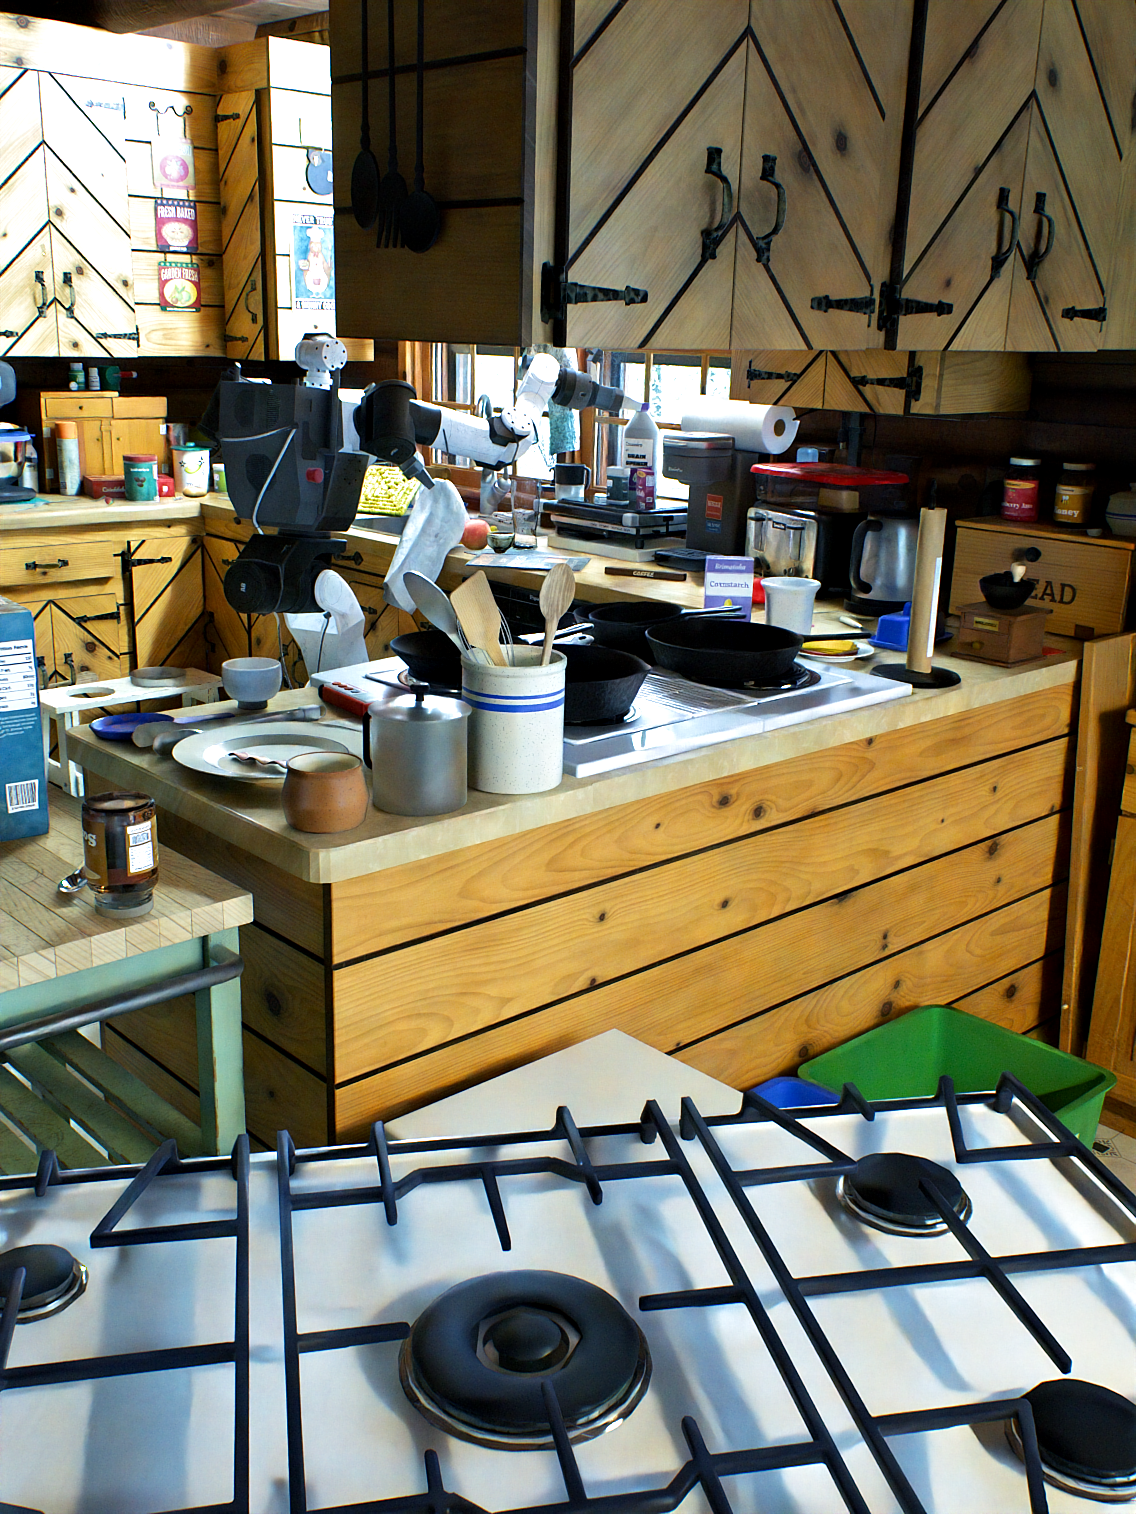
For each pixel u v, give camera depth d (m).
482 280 1.758
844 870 2.376
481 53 1.693
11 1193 1.032
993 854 2.694
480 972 1.867
